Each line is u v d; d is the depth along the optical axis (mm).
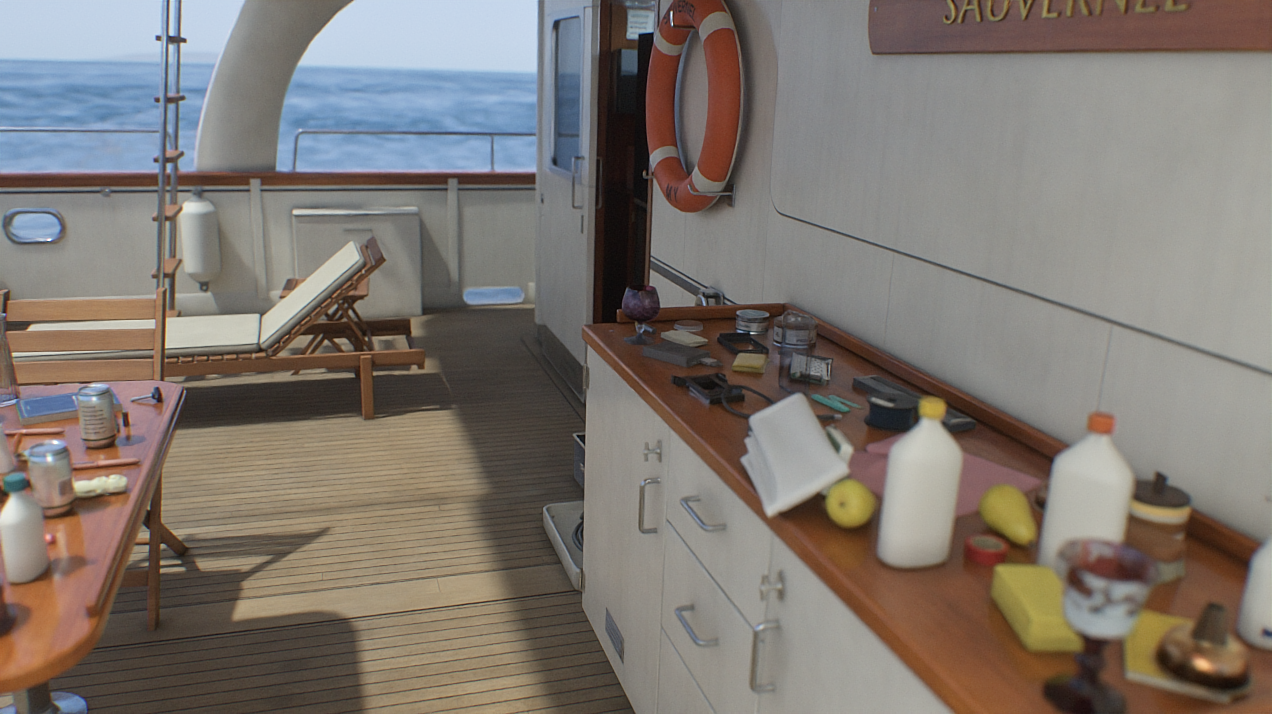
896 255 2116
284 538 3223
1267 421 1284
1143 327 1471
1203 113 1348
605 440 2340
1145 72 1440
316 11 5460
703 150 2855
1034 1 1634
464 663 2578
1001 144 1760
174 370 4047
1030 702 997
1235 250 1312
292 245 6029
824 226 2401
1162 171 1421
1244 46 1262
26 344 2749
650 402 1958
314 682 2472
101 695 2382
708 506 1716
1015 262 1741
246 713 2341
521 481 3743
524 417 4436
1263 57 1254
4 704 2330
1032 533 1325
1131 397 1508
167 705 2357
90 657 2533
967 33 1808
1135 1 1430
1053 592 1134
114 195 5654
